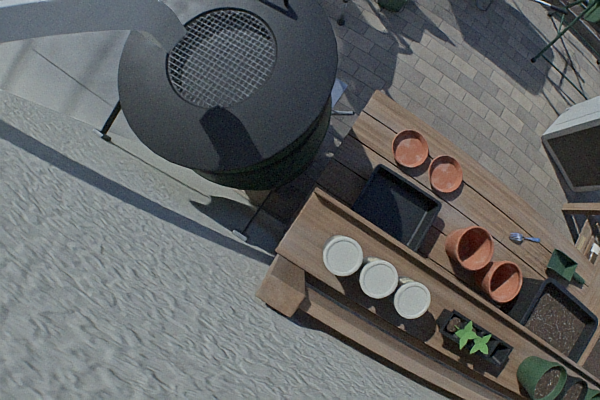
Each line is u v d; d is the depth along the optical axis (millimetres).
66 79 1949
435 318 599
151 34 454
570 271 996
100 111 1944
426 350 642
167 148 656
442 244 1031
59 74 1950
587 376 595
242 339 311
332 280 600
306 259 601
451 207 1033
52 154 416
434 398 451
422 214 1029
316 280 645
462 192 1034
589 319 887
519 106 1948
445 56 1953
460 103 1947
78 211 323
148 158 1003
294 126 657
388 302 600
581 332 903
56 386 121
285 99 656
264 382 257
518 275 916
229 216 979
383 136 1038
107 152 686
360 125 1038
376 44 1954
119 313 219
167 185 806
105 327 193
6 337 121
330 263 528
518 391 595
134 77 658
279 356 323
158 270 336
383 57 1952
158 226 471
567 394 523
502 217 1033
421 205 1029
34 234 222
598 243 1654
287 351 346
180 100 653
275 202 1933
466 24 1959
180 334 250
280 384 268
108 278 252
